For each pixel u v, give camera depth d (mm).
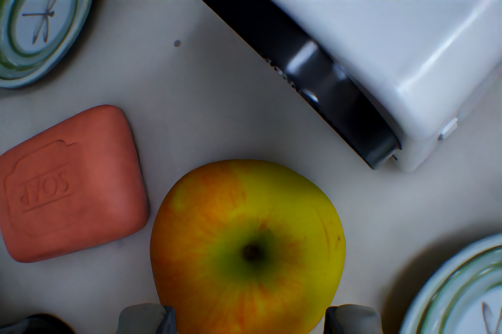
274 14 83
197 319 137
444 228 179
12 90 258
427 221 182
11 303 250
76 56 243
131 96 229
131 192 202
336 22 74
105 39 237
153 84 225
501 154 173
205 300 136
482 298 164
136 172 208
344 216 193
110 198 198
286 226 142
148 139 224
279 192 146
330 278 144
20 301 247
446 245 178
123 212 198
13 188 218
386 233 187
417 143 84
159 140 222
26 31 247
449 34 68
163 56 225
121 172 201
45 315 234
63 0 240
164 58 224
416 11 70
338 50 75
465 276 163
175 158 219
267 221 143
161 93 223
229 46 214
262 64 208
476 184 176
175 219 144
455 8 68
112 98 232
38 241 212
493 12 67
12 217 218
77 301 233
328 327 110
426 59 70
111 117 207
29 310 244
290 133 202
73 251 216
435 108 72
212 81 215
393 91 71
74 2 236
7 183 220
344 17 74
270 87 207
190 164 216
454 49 69
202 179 147
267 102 207
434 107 72
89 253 231
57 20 240
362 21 73
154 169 222
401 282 183
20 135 253
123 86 231
